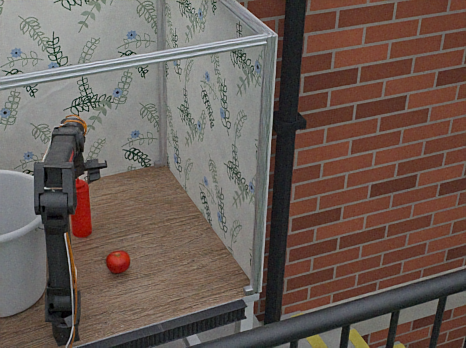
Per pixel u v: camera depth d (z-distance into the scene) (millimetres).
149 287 2199
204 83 2246
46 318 1982
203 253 2325
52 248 1906
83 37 2366
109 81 2473
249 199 2127
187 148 2482
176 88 2461
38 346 2008
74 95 2446
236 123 2102
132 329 2066
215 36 2110
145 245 2347
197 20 2199
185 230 2411
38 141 2472
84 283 2205
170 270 2260
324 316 1609
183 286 2206
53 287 1955
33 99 2397
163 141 2646
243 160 2110
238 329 2264
